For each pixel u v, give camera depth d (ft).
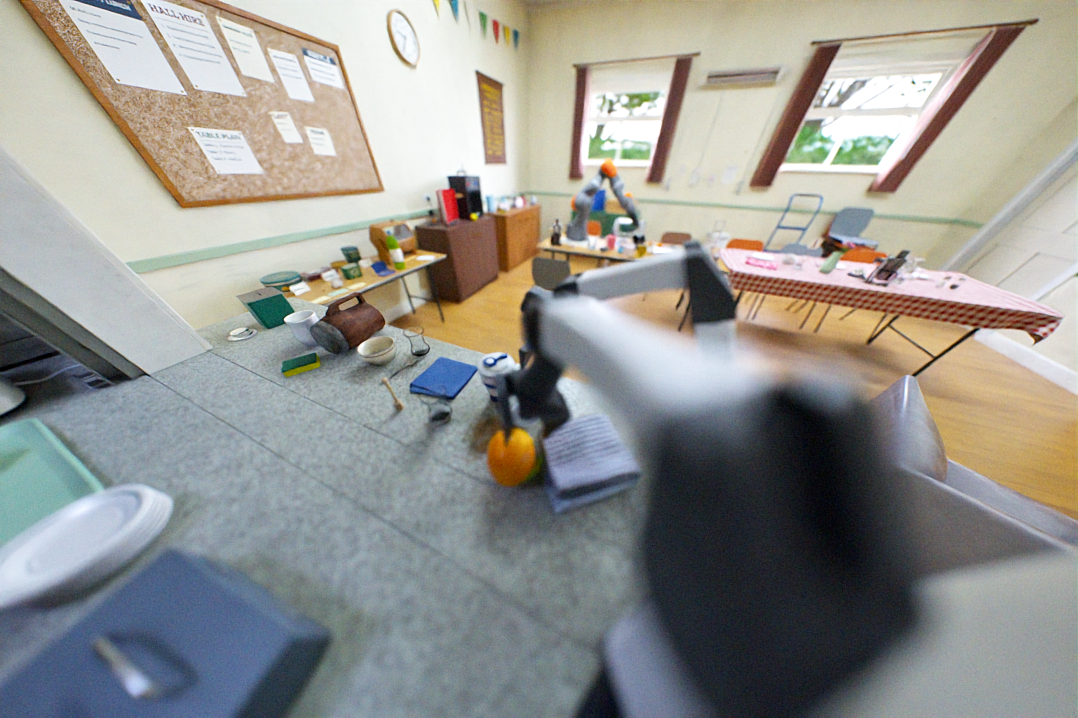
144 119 3.752
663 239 10.201
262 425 1.908
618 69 11.241
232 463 1.668
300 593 1.178
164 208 4.112
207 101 4.212
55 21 3.085
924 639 0.283
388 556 1.295
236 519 1.412
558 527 1.416
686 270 1.189
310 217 5.903
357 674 0.997
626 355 0.457
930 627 0.284
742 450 0.240
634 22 10.314
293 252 5.774
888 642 0.267
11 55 2.944
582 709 0.926
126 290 2.105
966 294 5.788
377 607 1.147
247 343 2.737
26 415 1.932
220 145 4.441
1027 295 7.924
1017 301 5.474
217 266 4.782
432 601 1.167
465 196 9.021
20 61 2.991
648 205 13.711
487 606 1.158
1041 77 7.854
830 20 8.656
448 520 1.431
